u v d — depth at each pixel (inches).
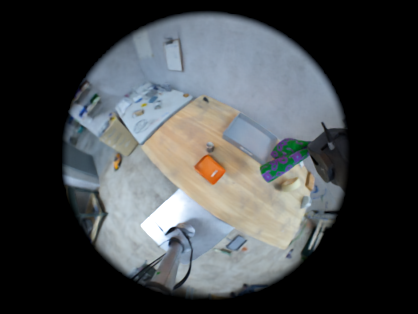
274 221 13.29
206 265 28.10
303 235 27.48
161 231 13.72
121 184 44.10
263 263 24.80
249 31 4.60
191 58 16.64
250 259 28.20
